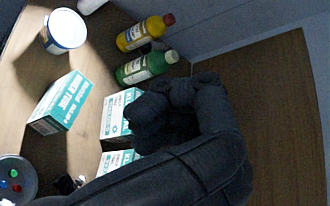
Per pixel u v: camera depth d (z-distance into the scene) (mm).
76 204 76
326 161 669
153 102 120
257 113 866
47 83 633
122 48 839
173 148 91
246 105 908
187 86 121
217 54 1122
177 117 153
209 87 115
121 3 940
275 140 786
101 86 763
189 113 153
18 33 595
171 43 1135
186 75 1112
